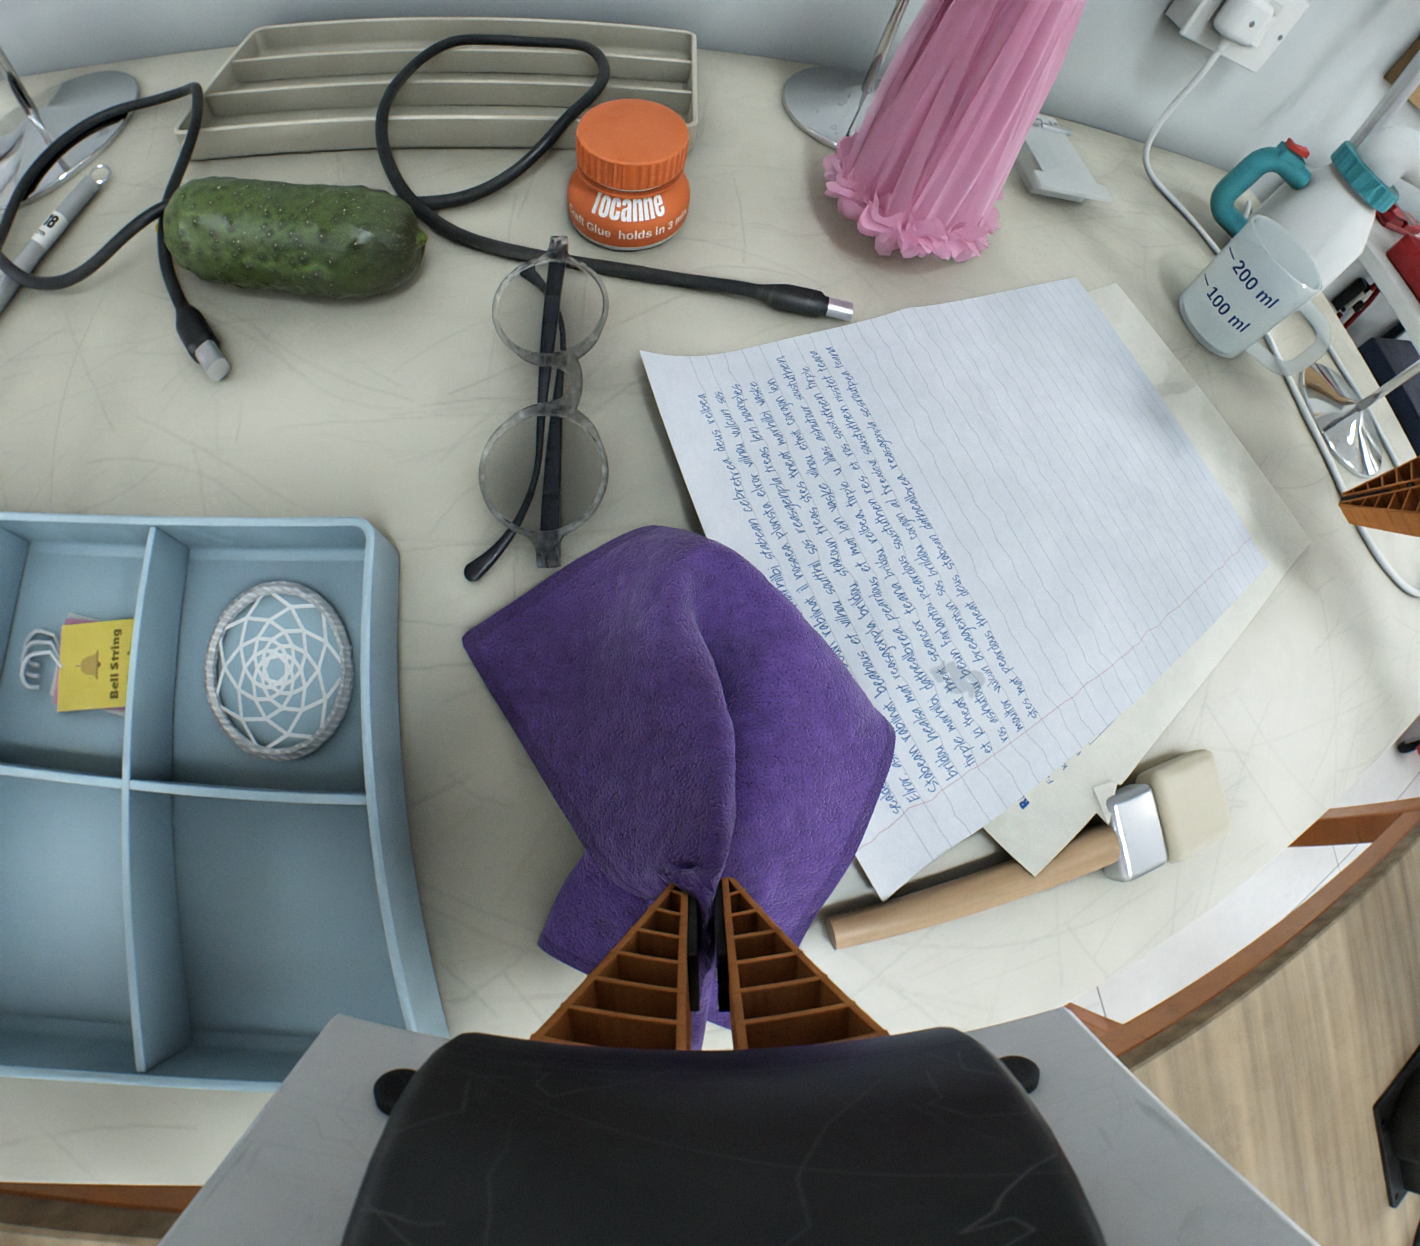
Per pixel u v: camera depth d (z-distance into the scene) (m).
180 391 0.146
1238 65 0.506
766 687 0.175
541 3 0.318
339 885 0.101
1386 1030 0.189
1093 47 0.465
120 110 0.166
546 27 0.315
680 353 0.252
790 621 0.186
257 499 0.148
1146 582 0.276
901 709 0.205
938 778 0.195
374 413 0.184
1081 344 0.352
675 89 0.344
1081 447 0.307
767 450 0.242
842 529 0.236
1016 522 0.265
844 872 0.158
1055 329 0.350
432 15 0.292
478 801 0.137
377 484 0.173
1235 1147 0.140
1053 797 0.199
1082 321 0.364
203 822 0.087
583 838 0.133
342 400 0.180
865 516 0.242
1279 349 0.455
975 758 0.202
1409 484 0.267
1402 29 0.482
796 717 0.171
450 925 0.112
